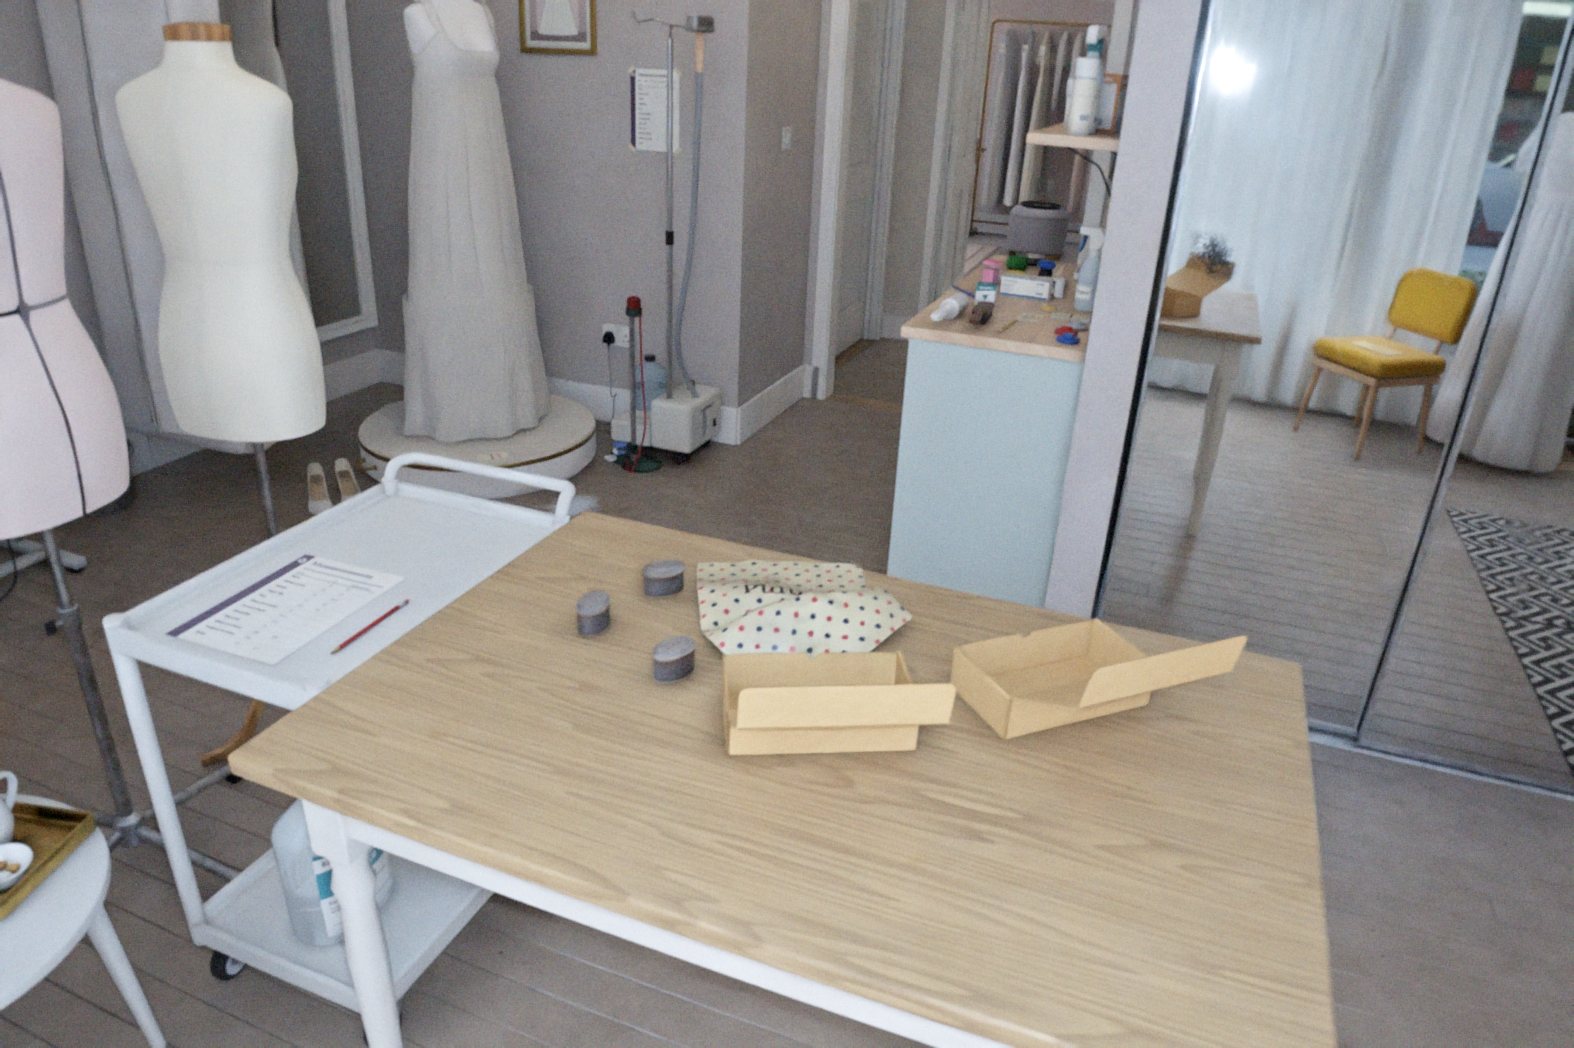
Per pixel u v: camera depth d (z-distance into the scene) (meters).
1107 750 1.292
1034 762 1.264
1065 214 8.722
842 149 4.575
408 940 1.762
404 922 1.798
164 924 1.914
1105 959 0.986
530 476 1.965
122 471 1.783
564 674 1.392
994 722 1.317
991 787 1.217
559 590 1.602
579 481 3.971
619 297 4.348
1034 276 3.057
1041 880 1.080
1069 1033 0.907
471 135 3.521
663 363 4.390
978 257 8.794
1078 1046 0.895
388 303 4.803
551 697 1.342
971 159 6.429
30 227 1.552
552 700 1.336
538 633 1.484
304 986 1.671
